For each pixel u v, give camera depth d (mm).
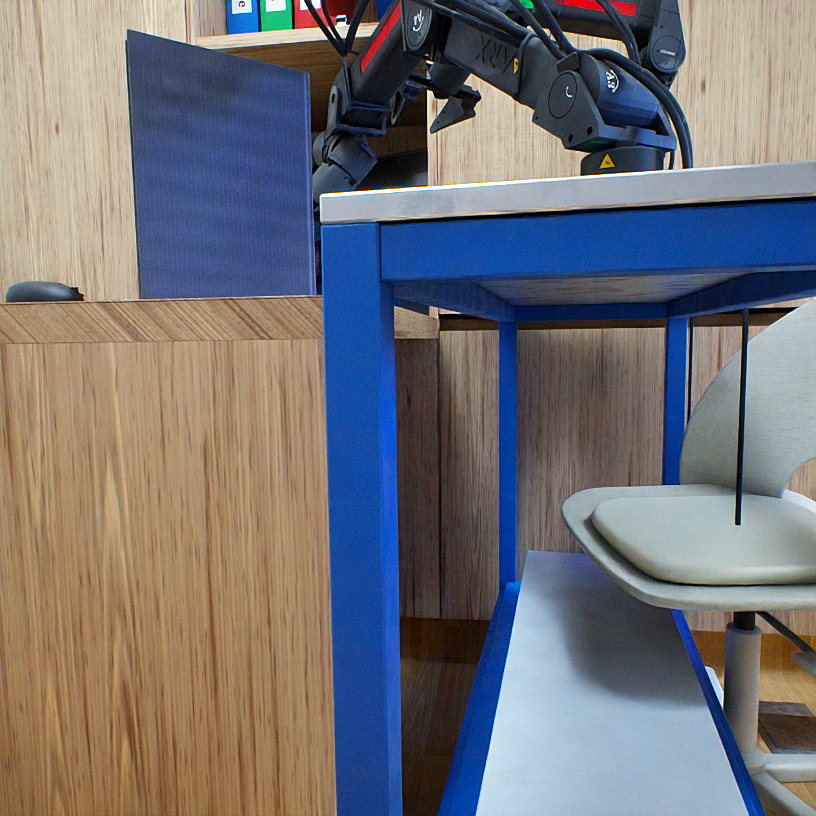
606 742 630
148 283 726
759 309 1700
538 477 1350
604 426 1321
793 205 306
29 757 703
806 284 507
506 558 1320
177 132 731
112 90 1393
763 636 1368
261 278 800
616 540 903
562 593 998
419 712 1258
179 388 635
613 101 490
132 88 701
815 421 1043
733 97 1225
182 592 657
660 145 502
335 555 377
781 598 655
